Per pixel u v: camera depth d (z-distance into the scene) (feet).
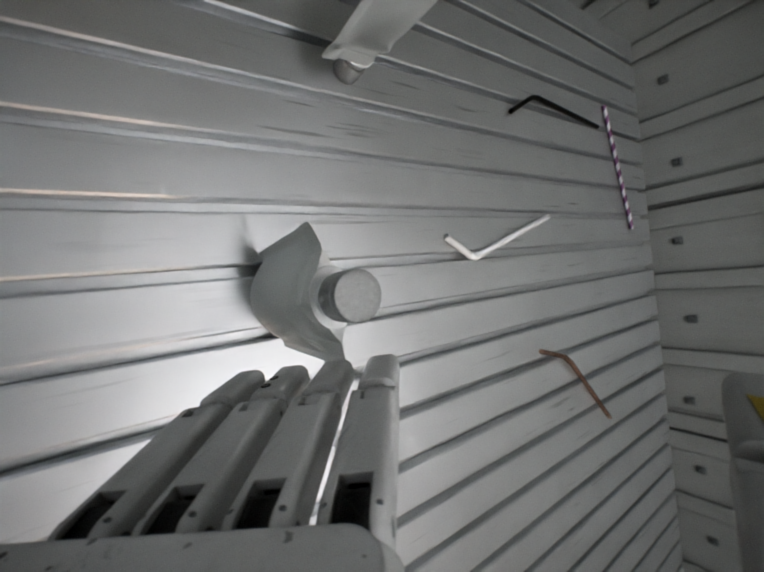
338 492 0.237
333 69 0.906
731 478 0.206
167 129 0.708
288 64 0.841
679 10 1.986
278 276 0.611
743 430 0.215
